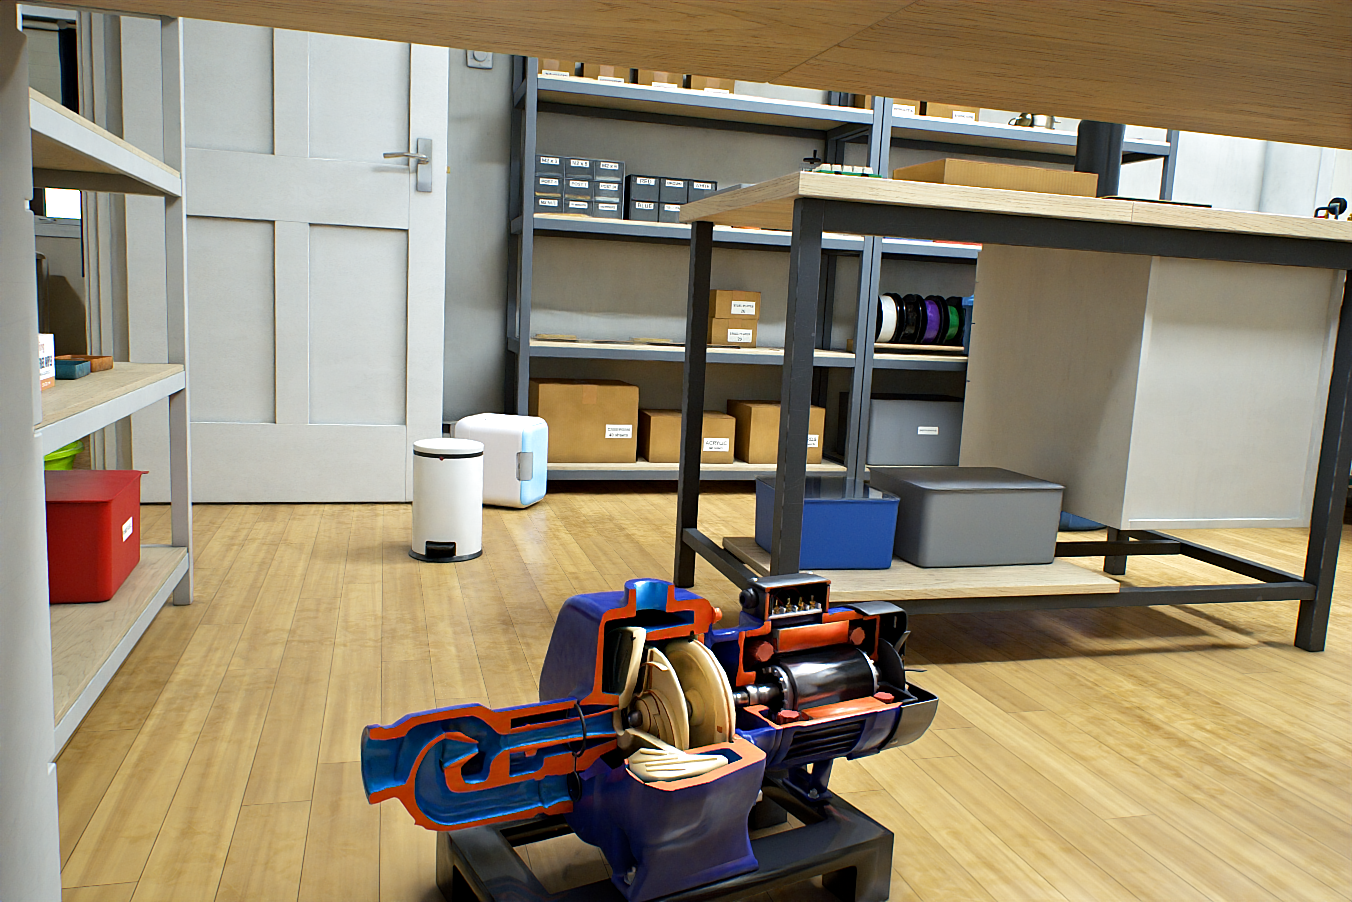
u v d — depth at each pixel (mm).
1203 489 2042
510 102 3535
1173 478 2018
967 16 422
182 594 2047
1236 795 1442
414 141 2979
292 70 2866
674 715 1039
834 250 3755
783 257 3883
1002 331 2374
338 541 2629
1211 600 2030
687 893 995
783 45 483
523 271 3231
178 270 1956
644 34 476
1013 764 1507
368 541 2644
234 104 2852
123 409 1520
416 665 1785
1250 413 2044
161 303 2866
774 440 3631
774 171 3823
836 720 1113
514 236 3566
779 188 1716
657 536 2866
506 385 3637
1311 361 2065
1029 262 2277
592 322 3727
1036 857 1248
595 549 2680
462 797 1011
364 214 2973
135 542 1853
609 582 2373
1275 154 4342
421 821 975
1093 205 1784
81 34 2761
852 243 3514
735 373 3903
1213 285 1974
